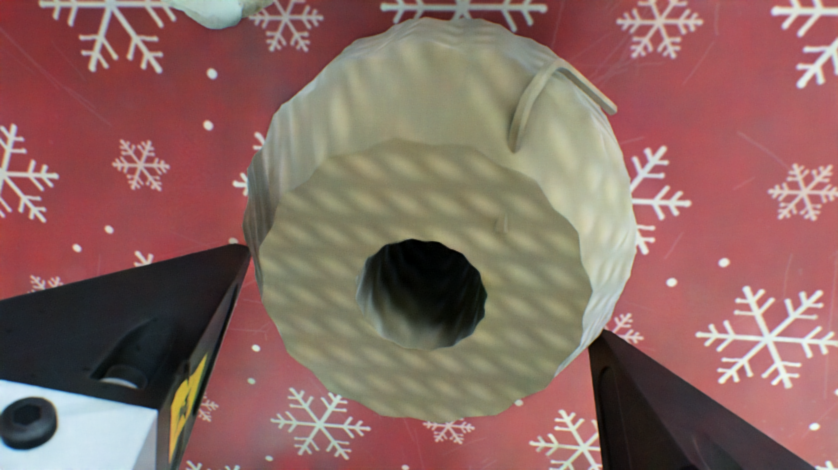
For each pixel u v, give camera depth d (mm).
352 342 123
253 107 181
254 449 245
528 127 108
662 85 164
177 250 207
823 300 186
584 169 112
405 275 143
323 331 123
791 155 168
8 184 203
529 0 158
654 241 184
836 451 210
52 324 95
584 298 112
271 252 116
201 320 108
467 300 131
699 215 179
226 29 171
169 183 196
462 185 105
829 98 160
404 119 105
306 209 111
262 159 124
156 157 192
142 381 90
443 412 129
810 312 188
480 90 110
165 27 173
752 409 207
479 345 120
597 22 159
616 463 133
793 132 165
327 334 123
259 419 237
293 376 225
